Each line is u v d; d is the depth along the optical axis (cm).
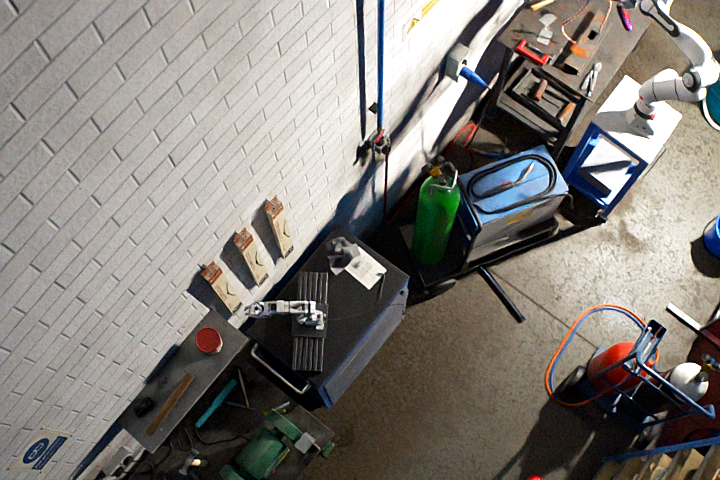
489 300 433.8
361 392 417.3
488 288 436.4
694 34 304.7
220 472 301.8
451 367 420.7
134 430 271.6
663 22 309.1
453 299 434.7
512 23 395.5
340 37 231.9
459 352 423.6
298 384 396.9
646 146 366.4
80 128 149.7
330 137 282.1
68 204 162.9
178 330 272.5
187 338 283.8
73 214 167.2
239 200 246.4
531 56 385.1
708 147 465.3
